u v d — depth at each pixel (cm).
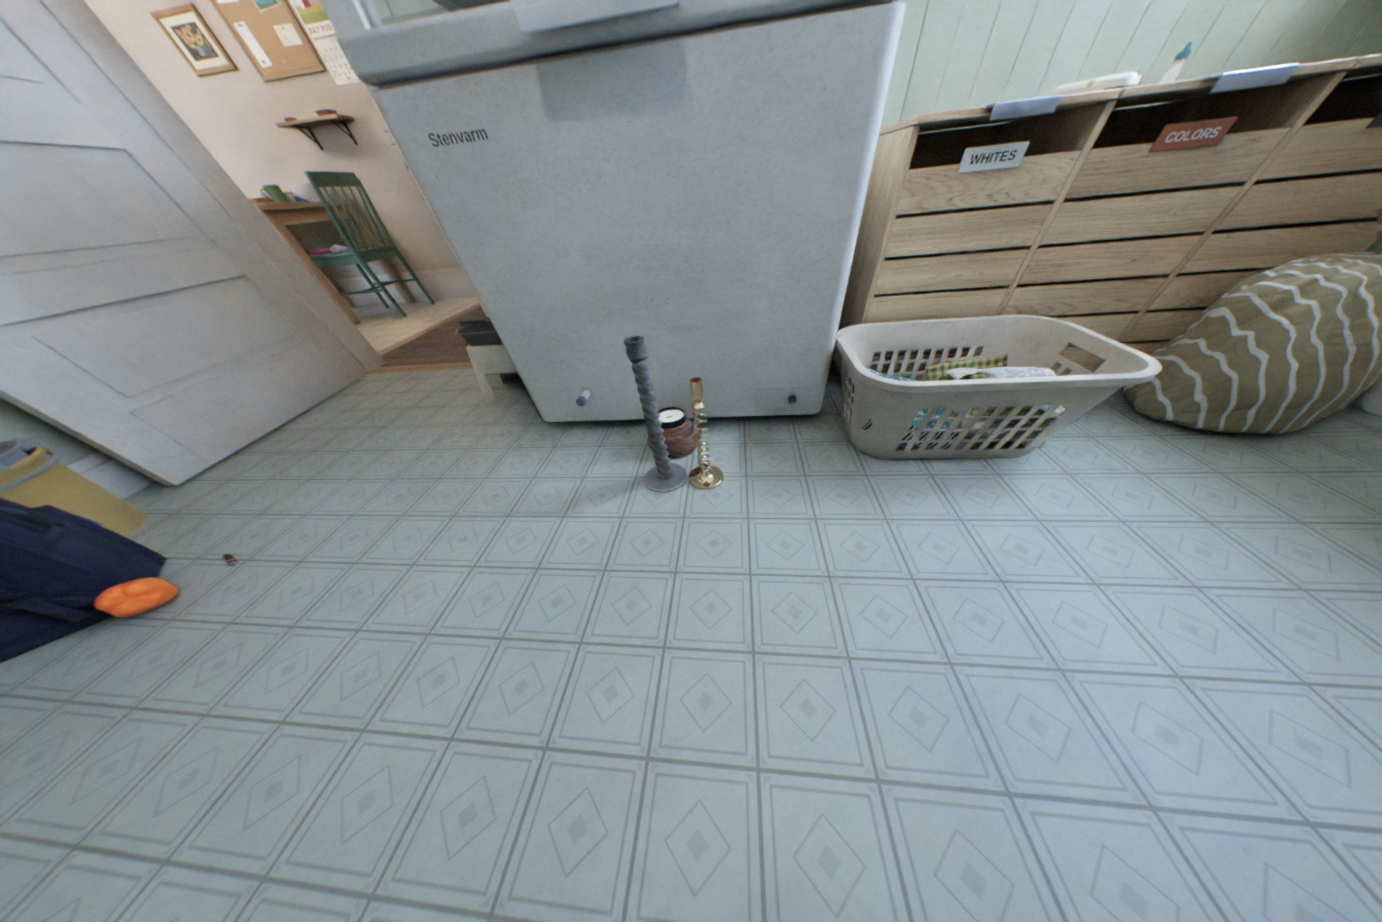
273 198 214.0
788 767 43.3
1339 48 77.7
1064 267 82.4
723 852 38.3
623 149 60.2
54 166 89.1
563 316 82.9
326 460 110.1
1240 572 57.0
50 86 89.7
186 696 56.7
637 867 38.0
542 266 75.1
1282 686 45.1
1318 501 66.1
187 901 39.1
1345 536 60.2
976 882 35.2
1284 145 65.4
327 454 112.9
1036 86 85.2
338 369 153.4
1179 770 40.1
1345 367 66.2
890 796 40.5
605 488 87.5
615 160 61.3
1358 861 34.1
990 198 74.3
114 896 39.9
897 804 40.0
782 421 104.0
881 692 48.6
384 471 102.3
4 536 57.7
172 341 106.6
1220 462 75.9
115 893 40.1
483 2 70.5
